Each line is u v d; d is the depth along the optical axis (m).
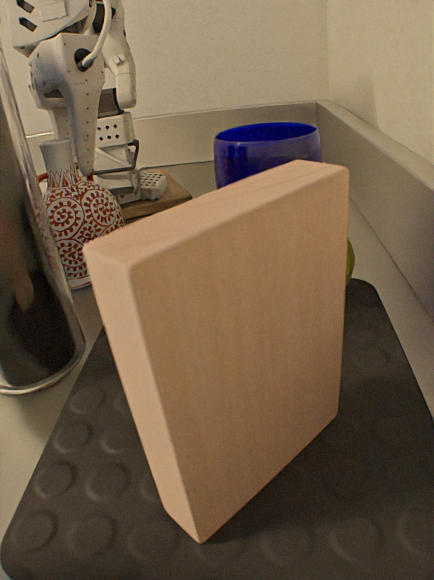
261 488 0.175
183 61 0.625
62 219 0.318
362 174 0.404
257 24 0.594
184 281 0.108
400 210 0.306
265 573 0.144
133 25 0.599
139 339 0.106
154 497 0.177
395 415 0.200
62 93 0.294
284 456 0.179
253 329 0.134
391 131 0.379
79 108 0.292
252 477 0.166
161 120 0.642
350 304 0.286
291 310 0.146
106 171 0.429
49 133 0.655
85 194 0.326
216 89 0.646
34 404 0.237
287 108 0.627
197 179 0.592
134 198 0.490
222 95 0.650
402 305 0.283
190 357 0.118
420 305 0.280
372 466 0.178
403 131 0.348
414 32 0.296
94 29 0.436
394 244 0.328
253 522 0.162
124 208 0.479
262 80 0.636
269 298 0.135
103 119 0.406
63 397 0.241
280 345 0.148
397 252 0.322
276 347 0.147
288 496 0.171
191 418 0.127
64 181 0.317
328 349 0.175
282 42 0.606
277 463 0.177
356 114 0.495
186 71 0.633
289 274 0.139
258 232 0.121
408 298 0.289
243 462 0.157
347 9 0.471
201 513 0.148
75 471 0.192
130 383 0.127
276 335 0.144
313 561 0.146
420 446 0.183
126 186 0.445
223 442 0.143
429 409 0.204
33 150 0.670
